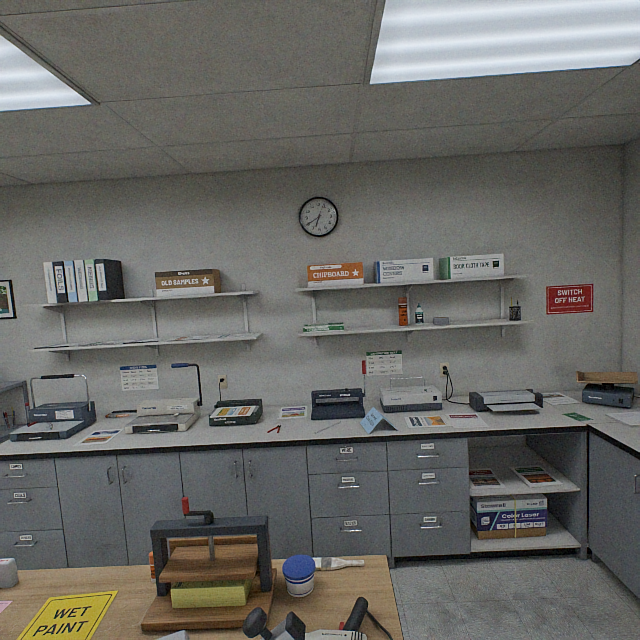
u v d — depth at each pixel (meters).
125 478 2.577
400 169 3.076
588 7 1.395
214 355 3.245
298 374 3.247
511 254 3.121
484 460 3.021
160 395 3.287
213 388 3.272
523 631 2.106
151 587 1.327
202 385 3.272
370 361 3.222
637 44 1.647
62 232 3.174
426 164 3.068
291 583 1.240
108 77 1.677
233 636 1.121
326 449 2.532
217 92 1.859
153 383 3.275
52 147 2.407
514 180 3.067
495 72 1.806
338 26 1.434
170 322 3.226
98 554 2.632
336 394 3.011
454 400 3.128
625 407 2.727
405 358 3.217
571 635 2.066
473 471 2.859
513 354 3.196
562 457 2.737
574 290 3.135
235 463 2.521
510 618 2.190
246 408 2.938
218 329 3.224
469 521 2.581
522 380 3.215
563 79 1.936
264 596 1.219
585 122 2.525
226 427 2.827
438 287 3.157
